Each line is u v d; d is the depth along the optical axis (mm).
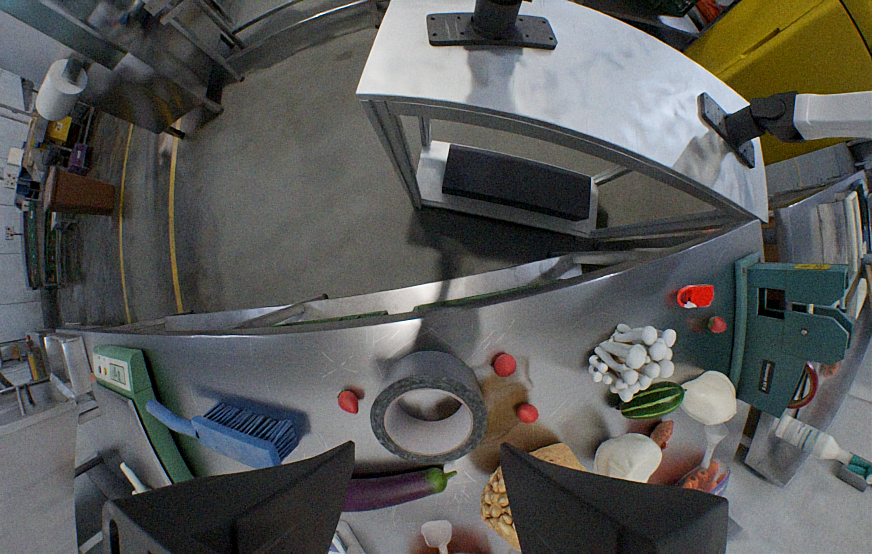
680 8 688
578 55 252
